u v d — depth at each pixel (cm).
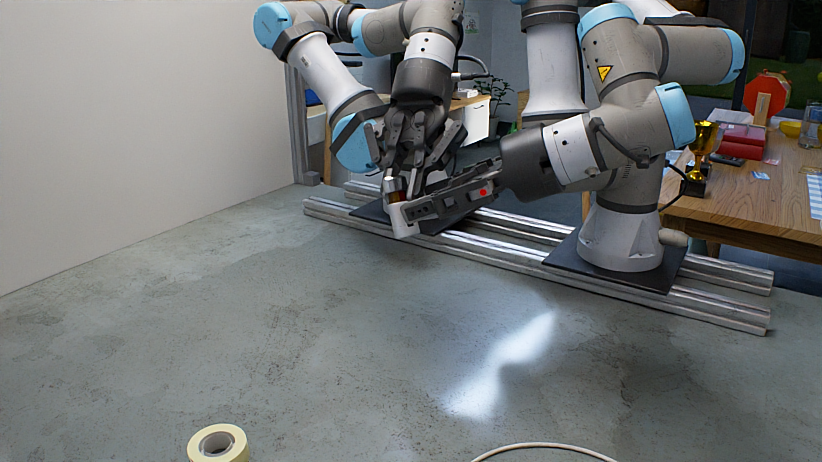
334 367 62.8
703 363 61.8
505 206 369.0
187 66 96.8
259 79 111.5
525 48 550.0
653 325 69.8
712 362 61.9
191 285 81.0
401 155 66.7
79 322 70.8
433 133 64.6
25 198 77.5
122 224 92.7
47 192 80.3
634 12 63.4
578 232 89.2
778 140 232.8
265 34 84.9
